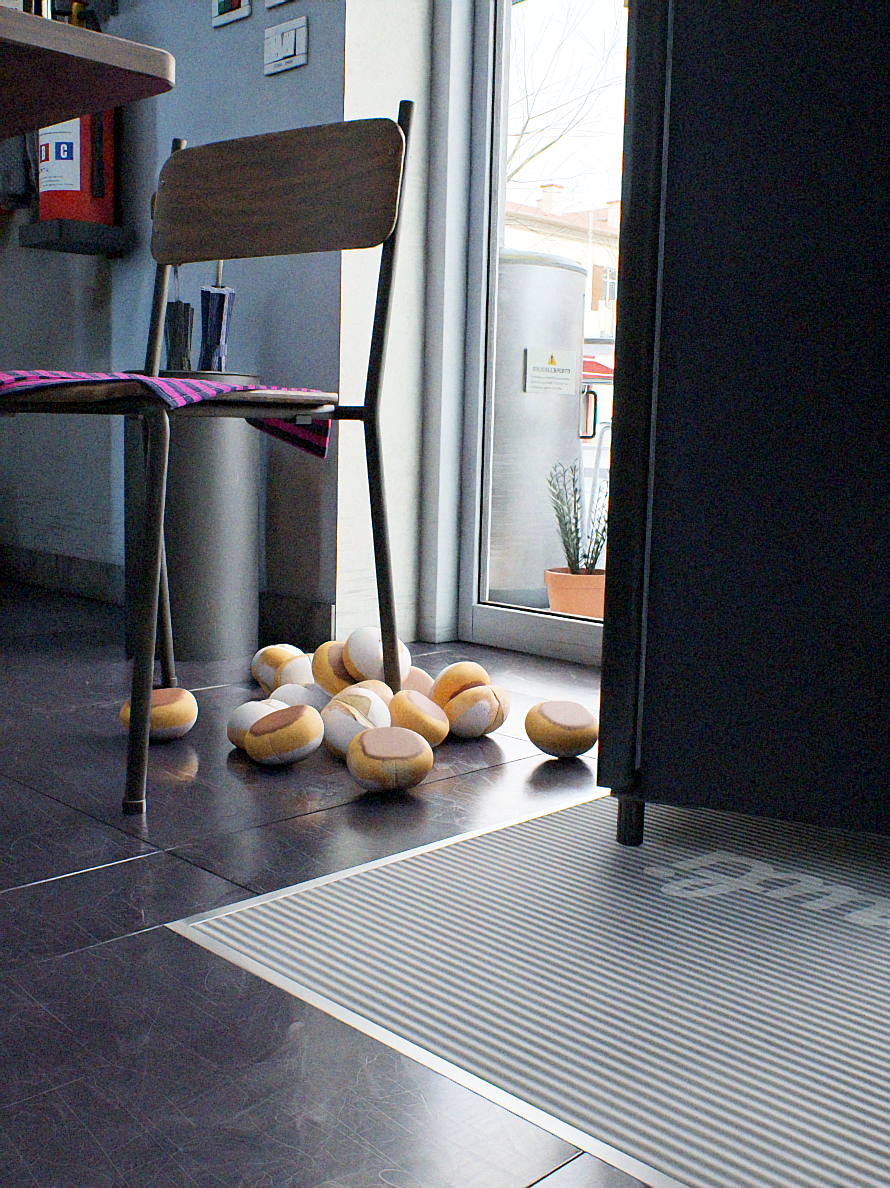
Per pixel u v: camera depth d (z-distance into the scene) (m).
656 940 1.024
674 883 1.156
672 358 1.178
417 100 2.279
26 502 3.085
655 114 1.162
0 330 3.120
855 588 1.127
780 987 0.941
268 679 1.820
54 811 1.315
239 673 2.066
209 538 2.140
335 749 1.532
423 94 2.288
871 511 1.114
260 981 0.928
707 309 1.159
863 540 1.119
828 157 1.098
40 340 2.978
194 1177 0.682
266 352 2.361
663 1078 0.804
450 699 1.700
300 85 2.237
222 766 1.506
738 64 1.123
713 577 1.182
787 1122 0.754
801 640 1.152
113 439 2.773
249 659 2.193
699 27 1.135
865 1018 0.893
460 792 1.426
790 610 1.154
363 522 2.296
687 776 1.213
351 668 1.682
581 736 1.560
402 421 2.339
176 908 1.062
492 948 1.001
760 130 1.121
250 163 1.758
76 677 1.998
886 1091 0.793
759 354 1.142
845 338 1.108
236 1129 0.730
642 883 1.154
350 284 2.213
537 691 1.987
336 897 1.100
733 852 1.246
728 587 1.177
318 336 2.250
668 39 1.165
